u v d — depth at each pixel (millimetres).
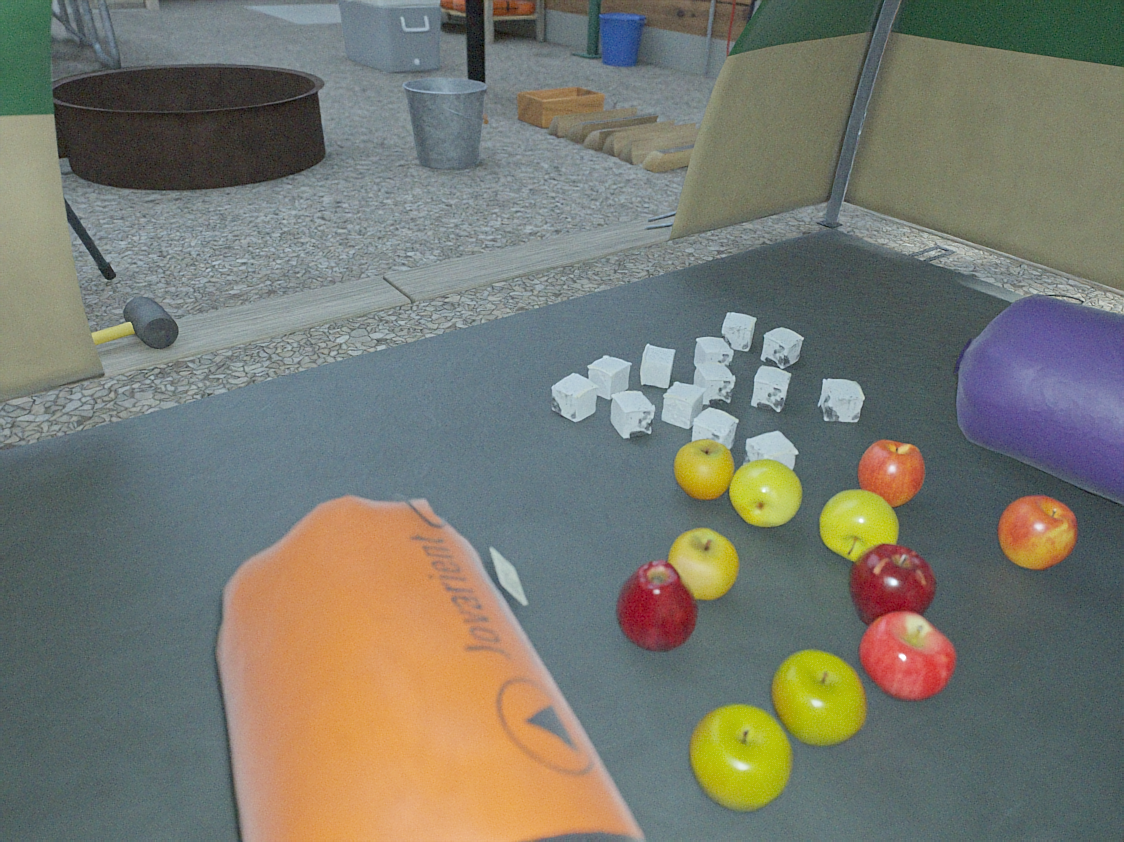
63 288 909
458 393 1156
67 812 605
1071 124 1379
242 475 973
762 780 586
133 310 1227
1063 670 758
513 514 928
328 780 418
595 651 759
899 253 1732
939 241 1815
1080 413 923
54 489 934
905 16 1527
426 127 2587
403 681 460
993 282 1611
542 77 4281
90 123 2281
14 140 795
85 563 834
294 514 915
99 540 865
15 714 677
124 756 646
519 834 390
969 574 866
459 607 531
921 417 1148
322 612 514
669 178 2670
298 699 471
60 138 2408
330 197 2364
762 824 617
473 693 460
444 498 949
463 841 383
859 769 662
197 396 1130
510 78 4220
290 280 1826
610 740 676
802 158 1688
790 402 1169
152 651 739
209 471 977
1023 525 846
